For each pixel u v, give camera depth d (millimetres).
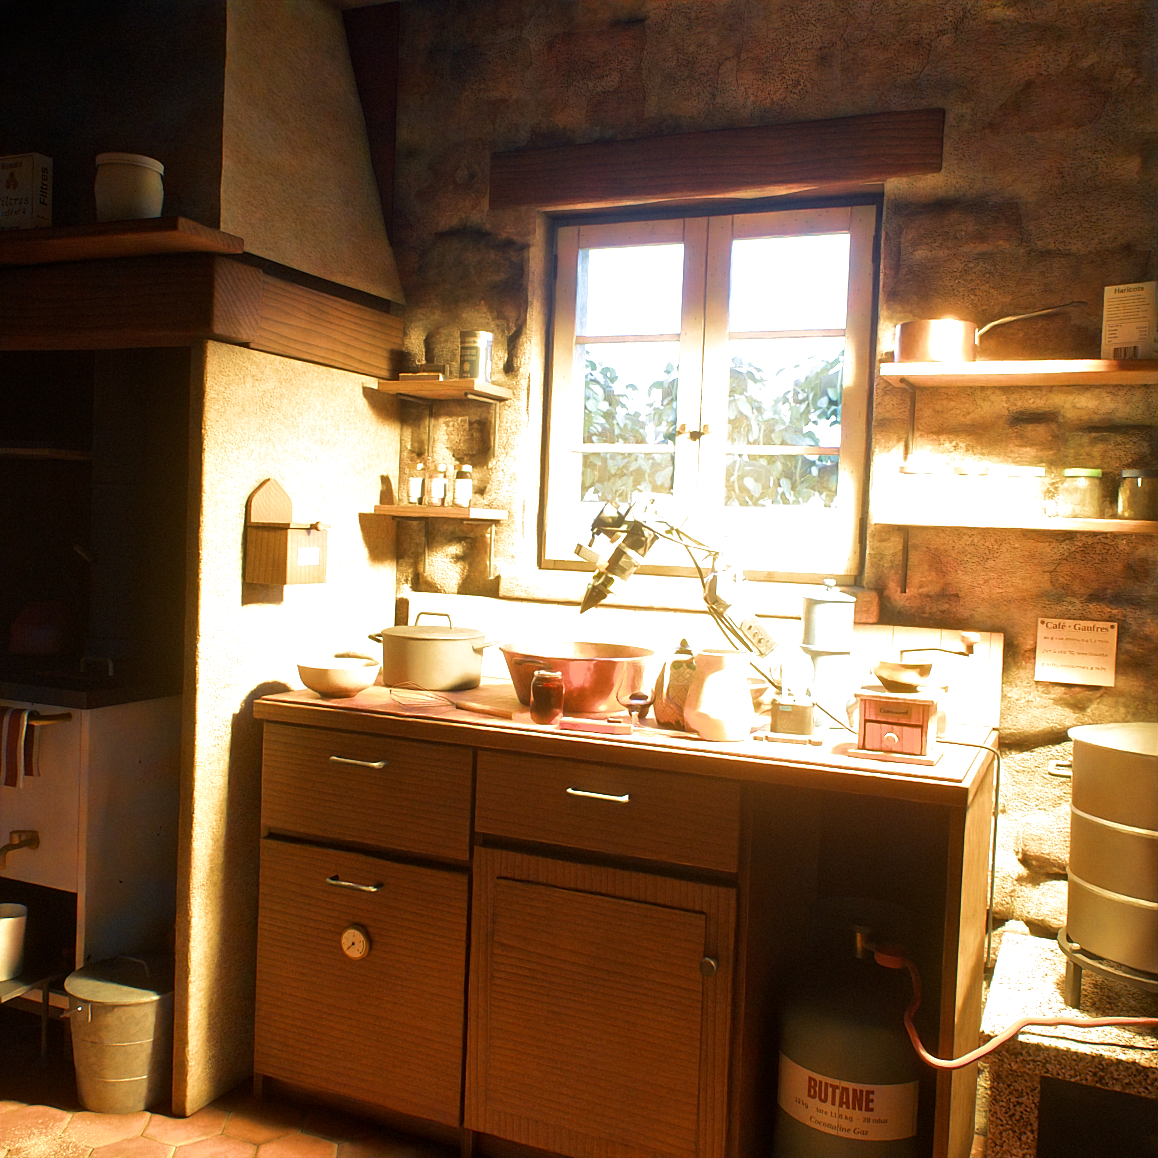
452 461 3049
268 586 2617
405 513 2850
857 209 2698
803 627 2423
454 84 3029
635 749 2161
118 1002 2442
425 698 2578
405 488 3088
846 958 2223
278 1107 2536
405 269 3082
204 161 2510
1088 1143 2461
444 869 2344
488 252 2985
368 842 2410
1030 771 2507
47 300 2544
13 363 3629
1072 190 2459
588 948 2211
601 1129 2208
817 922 2302
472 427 3021
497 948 2289
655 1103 2163
